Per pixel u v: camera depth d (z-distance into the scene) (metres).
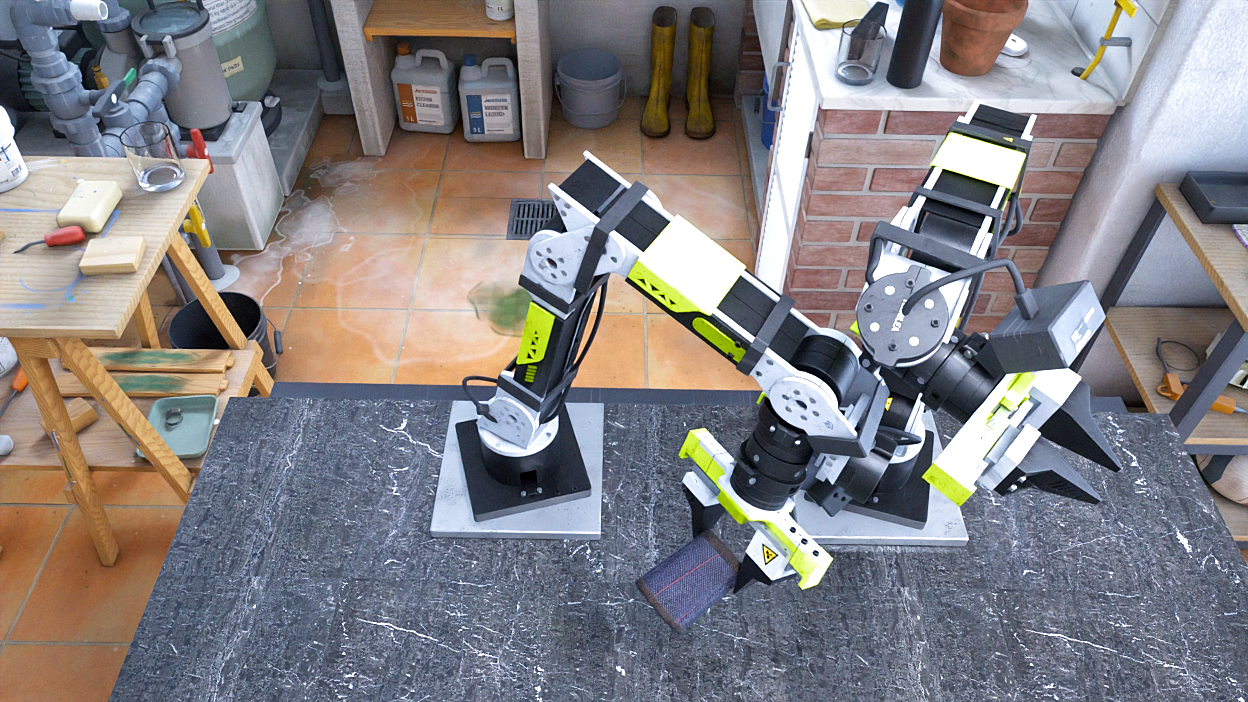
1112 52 1.768
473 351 2.418
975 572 1.059
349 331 2.461
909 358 0.641
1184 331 1.918
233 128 2.520
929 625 1.012
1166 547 1.086
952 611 1.024
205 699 0.941
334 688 0.951
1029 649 0.994
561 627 1.003
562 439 1.143
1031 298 0.621
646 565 1.057
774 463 0.818
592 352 2.423
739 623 1.010
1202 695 0.962
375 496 1.117
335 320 2.489
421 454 1.162
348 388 1.240
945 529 1.079
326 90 3.148
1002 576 1.056
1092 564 1.068
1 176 1.623
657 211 0.787
